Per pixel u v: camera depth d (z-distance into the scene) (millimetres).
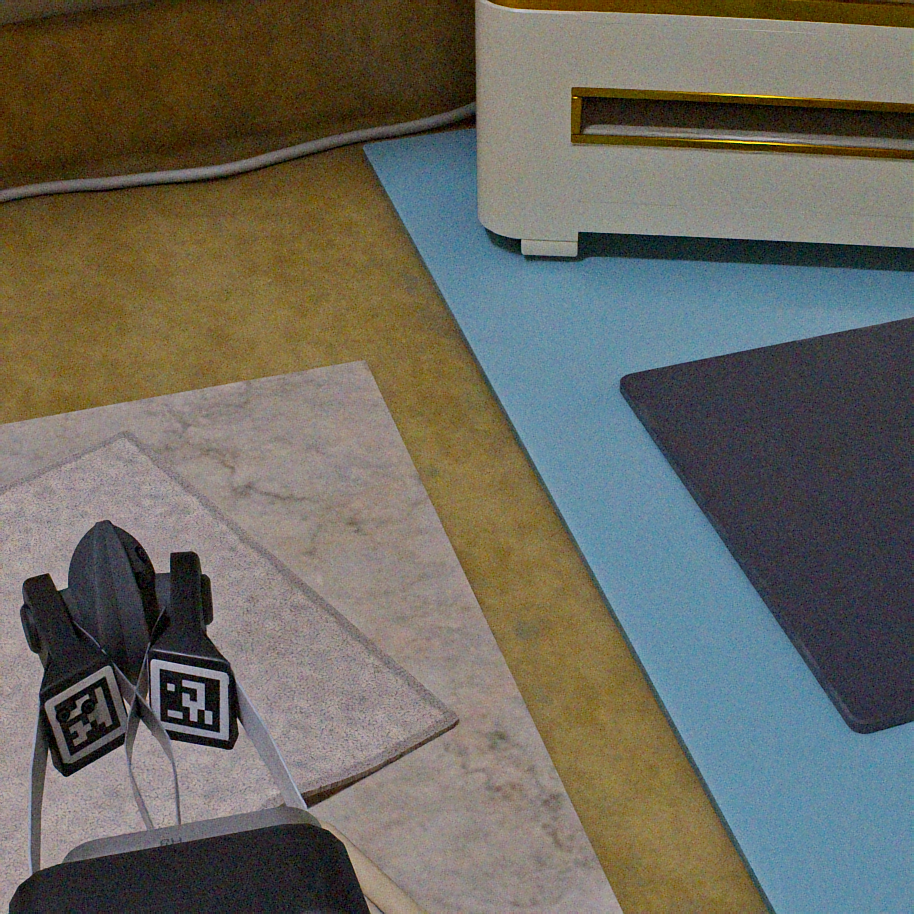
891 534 786
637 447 844
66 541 800
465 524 815
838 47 878
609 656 752
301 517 815
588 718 727
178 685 452
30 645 470
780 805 682
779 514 798
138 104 1032
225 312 941
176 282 963
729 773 695
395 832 679
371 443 853
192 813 683
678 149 916
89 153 1040
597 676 744
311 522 812
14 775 697
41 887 296
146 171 1049
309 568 790
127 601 461
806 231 934
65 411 881
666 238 976
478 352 901
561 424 857
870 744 704
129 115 1034
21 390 894
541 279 948
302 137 1068
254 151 1062
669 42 885
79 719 447
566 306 929
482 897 656
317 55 1045
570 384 880
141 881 296
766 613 760
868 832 670
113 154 1044
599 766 707
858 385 867
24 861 665
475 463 847
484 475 840
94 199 1028
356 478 835
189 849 302
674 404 857
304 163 1053
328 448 851
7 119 1015
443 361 906
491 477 839
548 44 891
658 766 707
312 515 816
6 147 1024
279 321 934
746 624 756
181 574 470
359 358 909
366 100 1068
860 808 679
